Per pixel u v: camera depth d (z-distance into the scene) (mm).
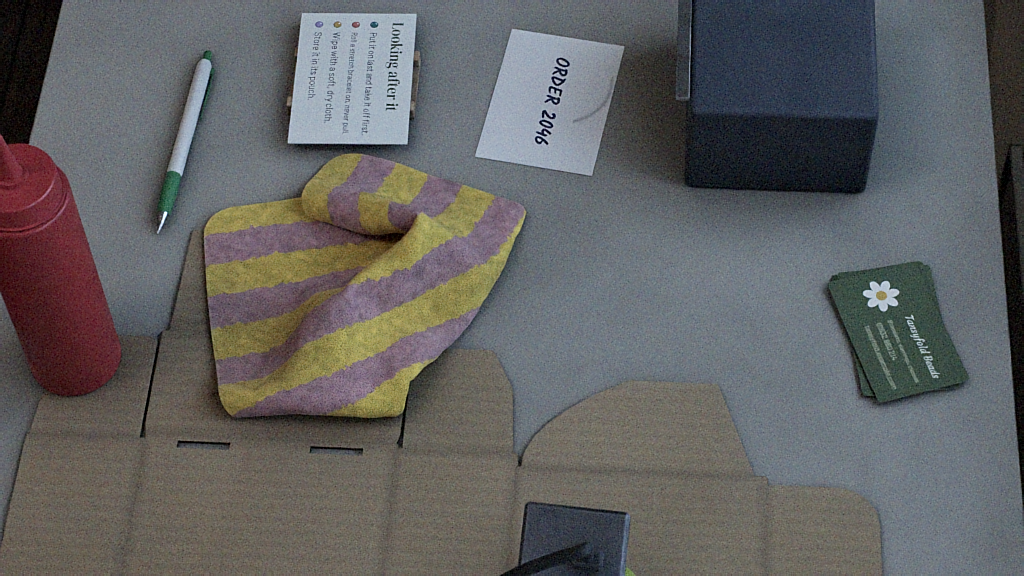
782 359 1234
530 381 1230
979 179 1302
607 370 1233
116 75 1367
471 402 1220
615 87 1351
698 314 1253
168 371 1237
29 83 2357
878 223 1286
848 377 1226
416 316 1242
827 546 1162
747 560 1159
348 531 1176
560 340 1245
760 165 1280
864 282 1257
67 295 1154
